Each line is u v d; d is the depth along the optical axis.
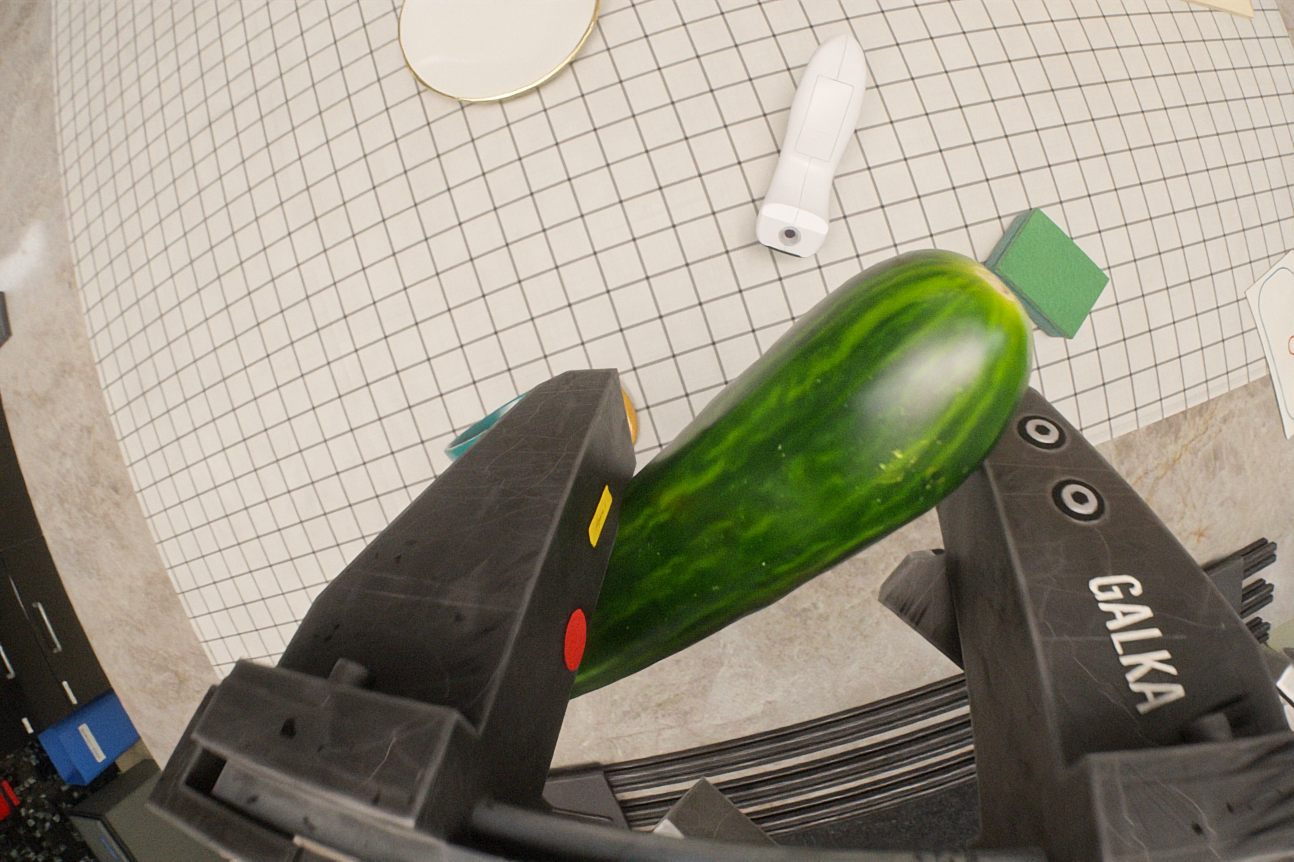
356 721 0.055
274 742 0.053
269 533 0.451
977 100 0.330
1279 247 0.311
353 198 0.388
